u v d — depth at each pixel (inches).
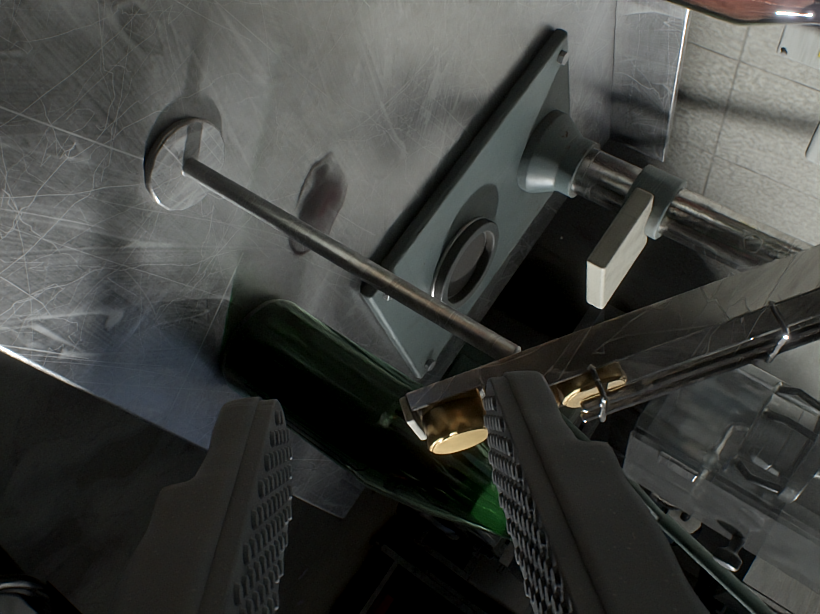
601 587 3.68
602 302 34.15
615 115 44.19
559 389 14.58
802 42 30.67
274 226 17.27
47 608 43.02
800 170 40.75
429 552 170.08
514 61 30.73
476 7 26.26
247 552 4.29
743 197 45.70
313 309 27.27
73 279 17.51
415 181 28.85
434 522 101.93
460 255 32.72
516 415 5.40
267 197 21.94
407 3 22.88
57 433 69.29
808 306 15.15
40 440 67.93
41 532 74.21
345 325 29.94
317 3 19.68
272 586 4.96
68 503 75.44
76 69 14.97
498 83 30.52
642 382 14.00
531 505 4.50
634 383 14.04
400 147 26.70
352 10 20.96
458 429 14.14
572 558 3.93
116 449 77.54
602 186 33.93
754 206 45.80
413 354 35.69
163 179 17.96
